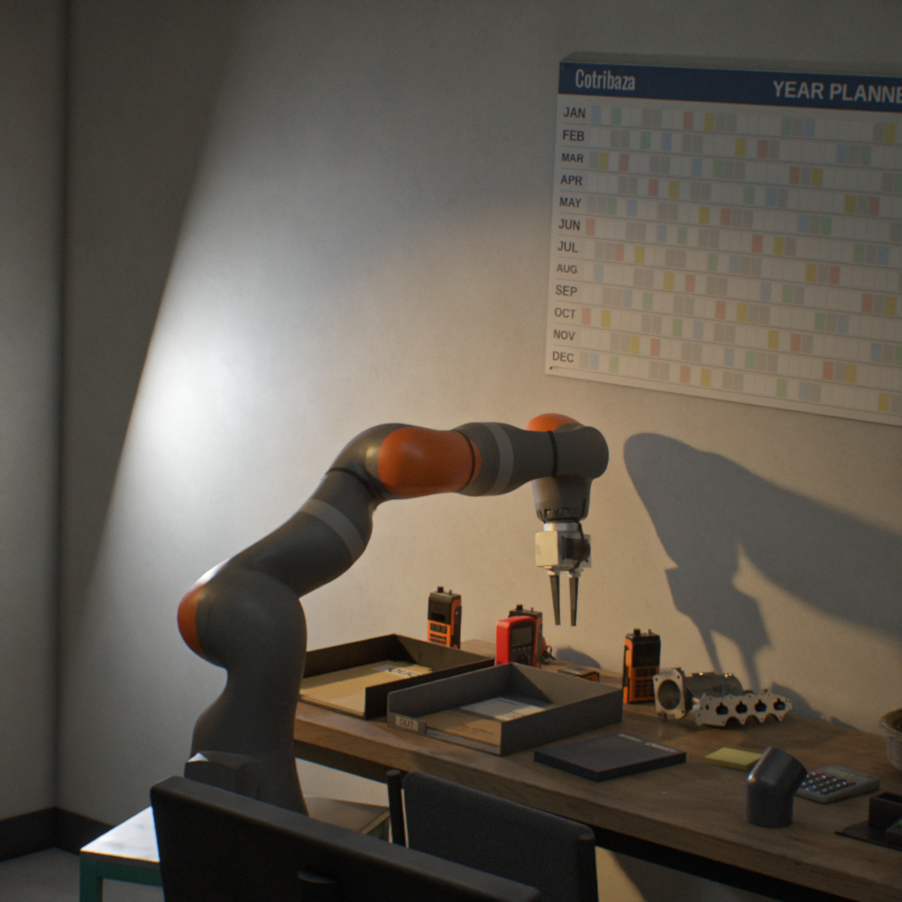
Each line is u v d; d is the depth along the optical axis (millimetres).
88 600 5927
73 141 5805
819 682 4614
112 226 5746
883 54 4401
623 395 4843
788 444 4608
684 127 4682
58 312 5879
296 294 5387
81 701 5979
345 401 5323
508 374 5025
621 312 4819
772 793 3947
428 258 5133
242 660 4216
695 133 4668
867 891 3733
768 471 4642
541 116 4908
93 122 5754
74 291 5853
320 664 4744
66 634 5991
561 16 4852
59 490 5955
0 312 5752
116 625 5870
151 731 5826
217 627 4229
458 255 5080
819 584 4593
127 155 5691
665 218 4730
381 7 5150
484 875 1806
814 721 4595
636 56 4746
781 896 3886
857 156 4447
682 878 4862
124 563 5831
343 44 5229
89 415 5861
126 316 5745
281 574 4352
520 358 5001
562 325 4915
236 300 5507
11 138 5708
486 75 4988
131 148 5680
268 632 4206
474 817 3809
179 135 5574
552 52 4875
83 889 4221
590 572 4937
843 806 4082
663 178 4725
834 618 4579
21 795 5995
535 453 4631
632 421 4835
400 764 4328
